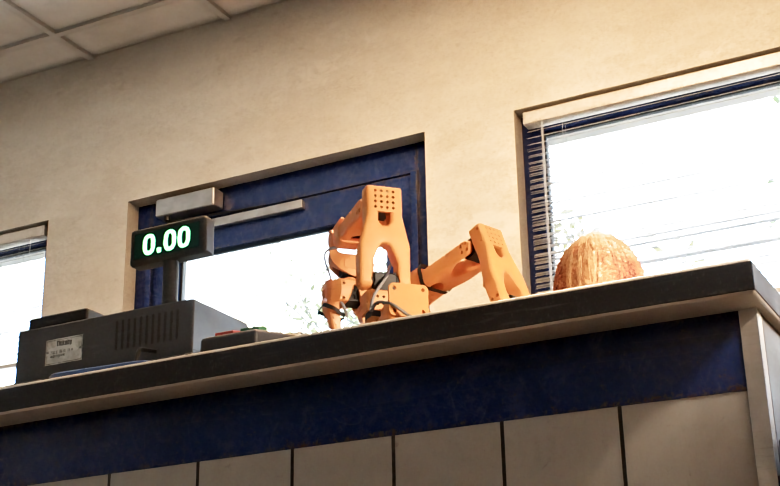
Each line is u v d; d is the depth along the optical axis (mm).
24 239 4960
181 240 2066
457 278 1988
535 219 4023
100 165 4882
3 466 1740
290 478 1538
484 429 1445
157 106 4838
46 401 1674
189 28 4876
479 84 4230
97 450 1678
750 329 1342
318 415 1545
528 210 4085
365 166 4414
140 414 1664
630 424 1372
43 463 1711
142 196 4744
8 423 1748
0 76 5200
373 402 1516
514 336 1428
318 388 1556
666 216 3834
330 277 1935
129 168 4812
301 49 4608
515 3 4257
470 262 1982
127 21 4826
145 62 4930
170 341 1998
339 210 4410
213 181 4616
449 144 4216
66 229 4865
